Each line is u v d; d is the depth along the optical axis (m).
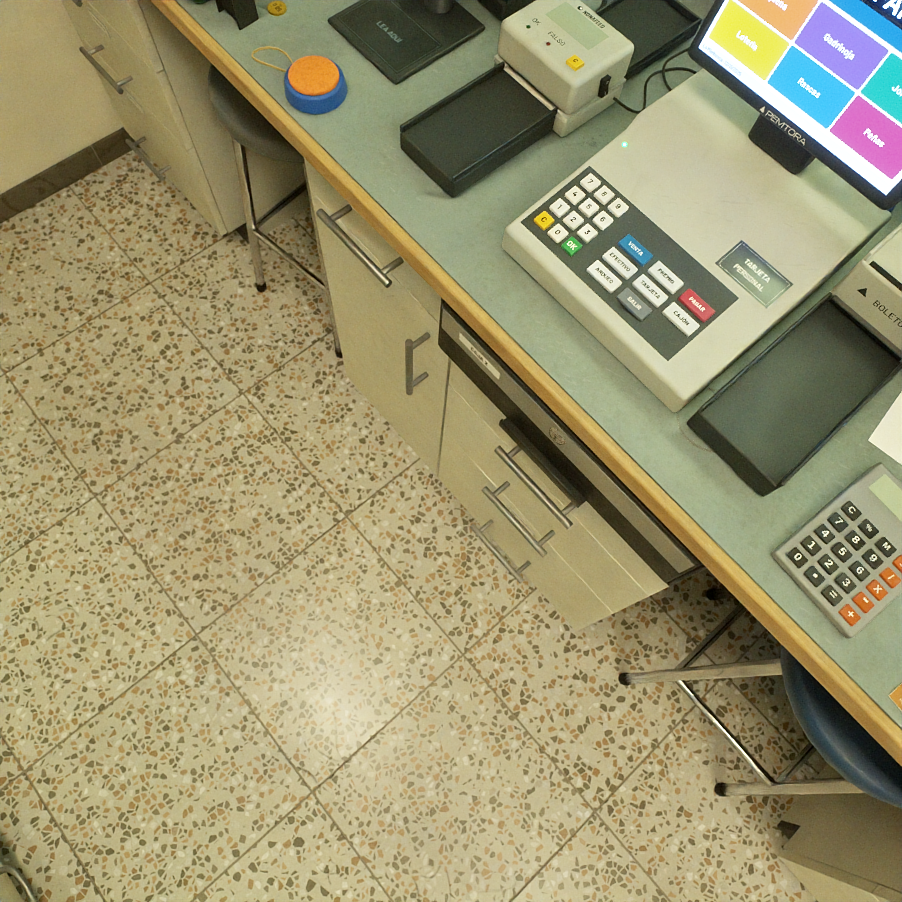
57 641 1.459
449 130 0.794
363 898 1.324
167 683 1.441
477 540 1.578
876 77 0.611
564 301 0.741
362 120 0.831
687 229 0.730
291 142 0.843
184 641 1.472
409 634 1.499
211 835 1.349
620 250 0.727
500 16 0.888
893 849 1.082
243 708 1.431
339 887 1.329
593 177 0.747
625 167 0.754
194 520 1.563
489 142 0.790
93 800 1.360
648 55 0.856
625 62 0.795
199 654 1.464
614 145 0.762
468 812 1.384
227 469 1.608
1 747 1.385
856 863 1.121
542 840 1.373
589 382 0.723
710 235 0.727
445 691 1.462
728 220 0.730
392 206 0.790
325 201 1.019
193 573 1.522
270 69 0.852
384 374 1.354
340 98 0.830
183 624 1.484
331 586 1.527
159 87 1.328
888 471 0.683
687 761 1.437
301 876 1.332
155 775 1.381
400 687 1.460
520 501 1.185
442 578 1.544
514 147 0.800
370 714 1.439
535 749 1.431
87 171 1.866
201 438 1.632
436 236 0.778
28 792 1.360
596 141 0.837
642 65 0.864
